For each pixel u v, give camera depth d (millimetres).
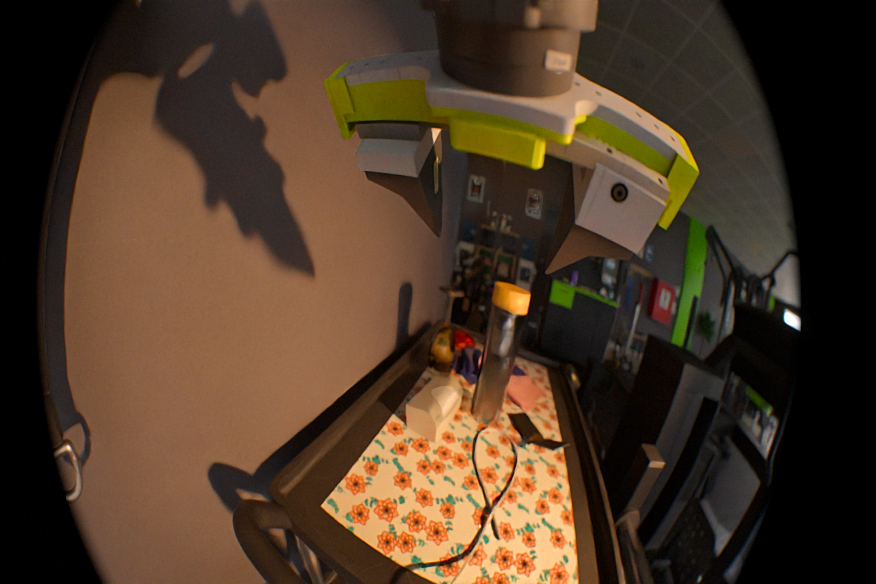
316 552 197
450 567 207
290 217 268
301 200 278
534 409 511
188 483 148
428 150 120
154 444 111
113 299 73
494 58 52
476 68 58
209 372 186
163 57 62
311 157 275
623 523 252
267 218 235
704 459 586
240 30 122
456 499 295
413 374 575
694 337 3039
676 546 372
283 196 249
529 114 59
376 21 295
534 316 3447
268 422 280
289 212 264
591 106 58
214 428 192
